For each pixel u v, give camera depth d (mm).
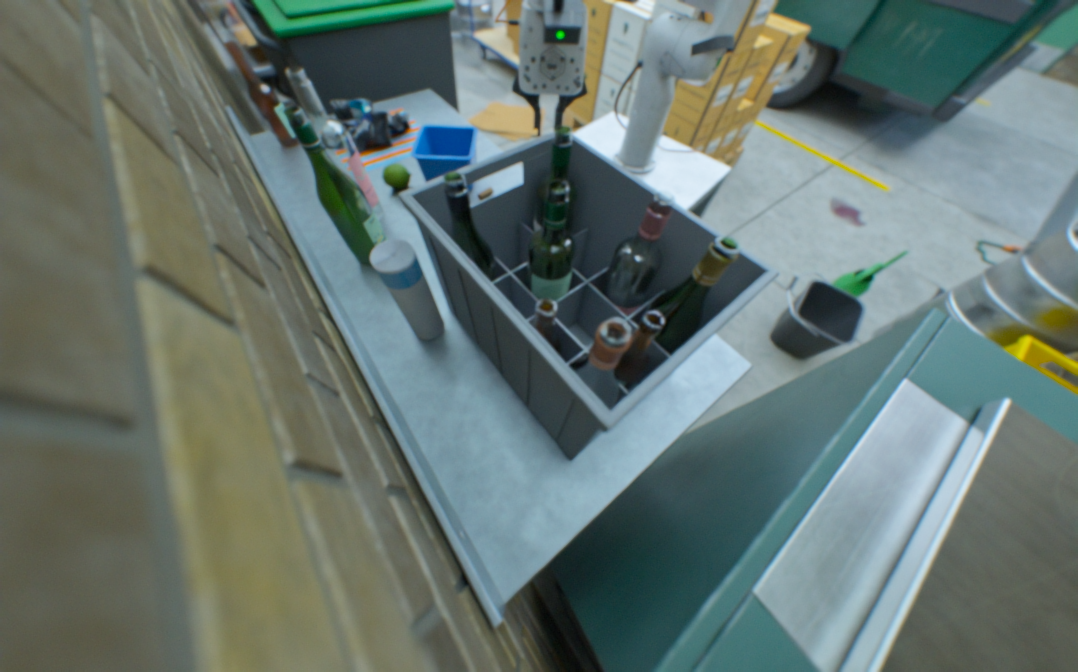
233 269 276
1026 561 275
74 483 87
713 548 337
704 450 729
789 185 2397
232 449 149
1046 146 2893
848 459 337
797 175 2471
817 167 2542
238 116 1154
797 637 261
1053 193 2503
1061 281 1077
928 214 2290
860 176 2497
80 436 99
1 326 92
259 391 209
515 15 2697
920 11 2095
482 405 551
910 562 279
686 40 639
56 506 81
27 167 135
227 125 774
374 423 427
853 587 280
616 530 701
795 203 2287
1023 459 320
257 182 684
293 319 355
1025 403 380
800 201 2300
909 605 255
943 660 239
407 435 468
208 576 106
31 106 159
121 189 197
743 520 340
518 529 460
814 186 2405
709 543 352
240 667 98
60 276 119
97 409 104
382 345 602
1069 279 1061
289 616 125
